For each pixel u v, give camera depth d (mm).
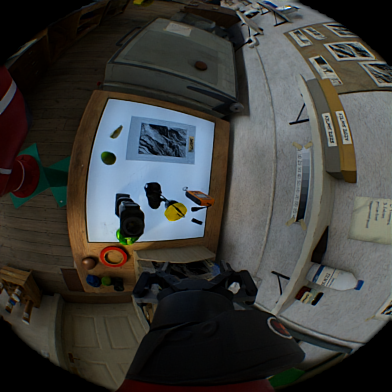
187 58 439
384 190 185
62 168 993
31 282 609
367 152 232
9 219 657
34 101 638
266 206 592
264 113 594
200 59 471
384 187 185
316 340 154
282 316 380
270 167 584
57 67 612
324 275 244
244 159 715
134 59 335
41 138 826
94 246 468
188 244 675
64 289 950
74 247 424
